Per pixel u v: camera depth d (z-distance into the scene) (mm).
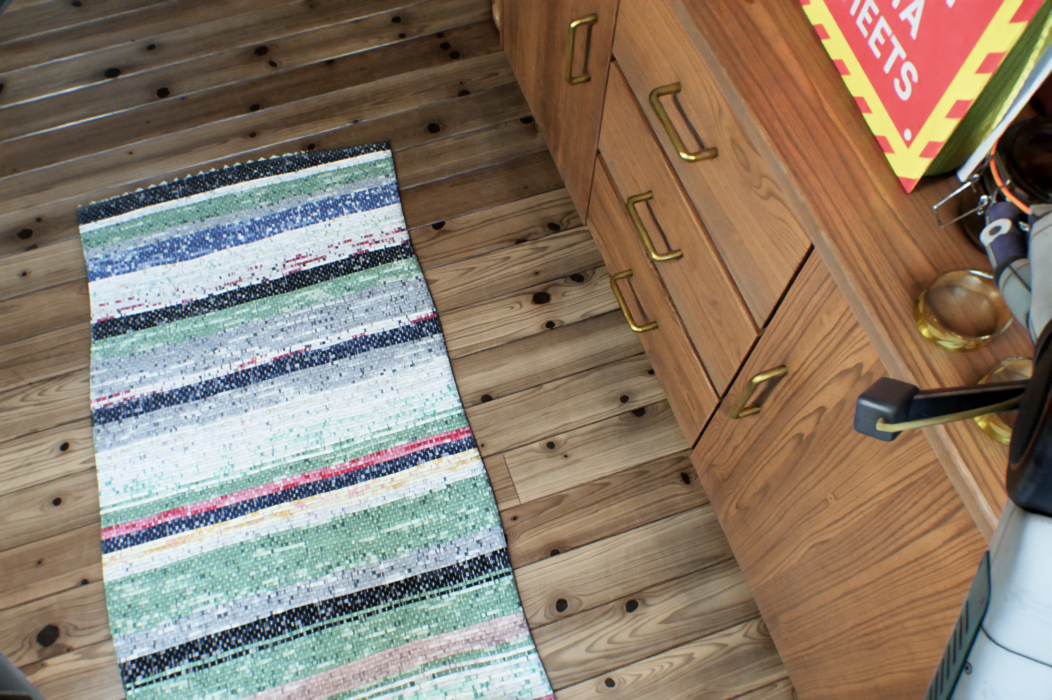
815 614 928
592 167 1227
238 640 1235
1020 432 277
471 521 1314
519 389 1417
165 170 1613
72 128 1659
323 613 1252
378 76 1718
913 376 613
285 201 1576
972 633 290
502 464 1360
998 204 457
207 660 1222
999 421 575
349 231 1547
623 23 956
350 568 1282
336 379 1418
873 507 739
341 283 1499
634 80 975
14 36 1768
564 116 1283
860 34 695
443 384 1415
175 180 1598
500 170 1615
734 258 861
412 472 1348
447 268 1519
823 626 916
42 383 1418
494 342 1455
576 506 1330
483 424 1390
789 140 707
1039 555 269
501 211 1573
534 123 1665
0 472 1350
